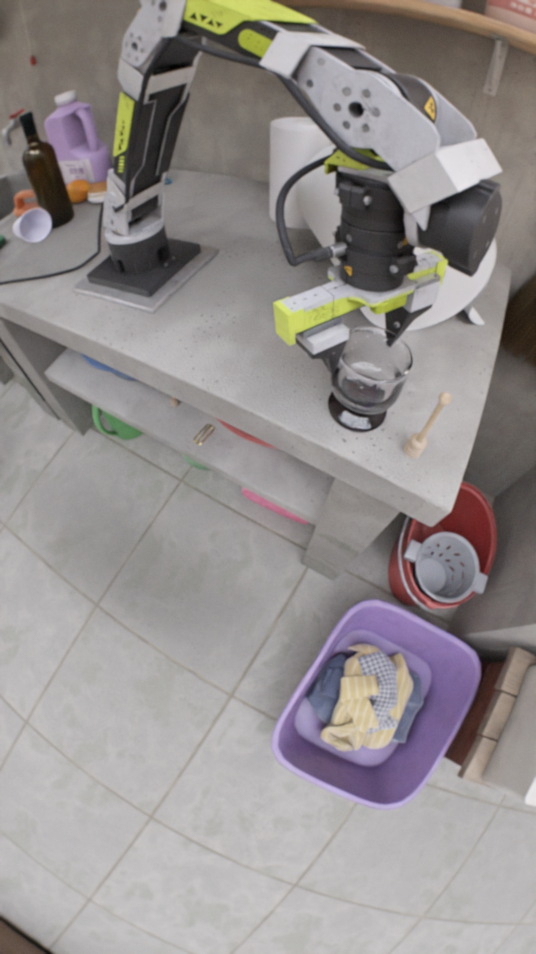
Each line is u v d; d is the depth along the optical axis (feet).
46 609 3.552
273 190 1.883
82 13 1.159
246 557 3.865
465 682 2.847
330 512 2.331
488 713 2.306
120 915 2.041
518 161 1.388
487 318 1.756
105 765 2.904
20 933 1.581
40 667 3.284
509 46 0.795
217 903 2.243
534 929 1.623
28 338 2.956
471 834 2.536
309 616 3.625
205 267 1.854
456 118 0.528
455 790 2.801
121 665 3.365
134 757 2.970
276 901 2.277
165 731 3.109
